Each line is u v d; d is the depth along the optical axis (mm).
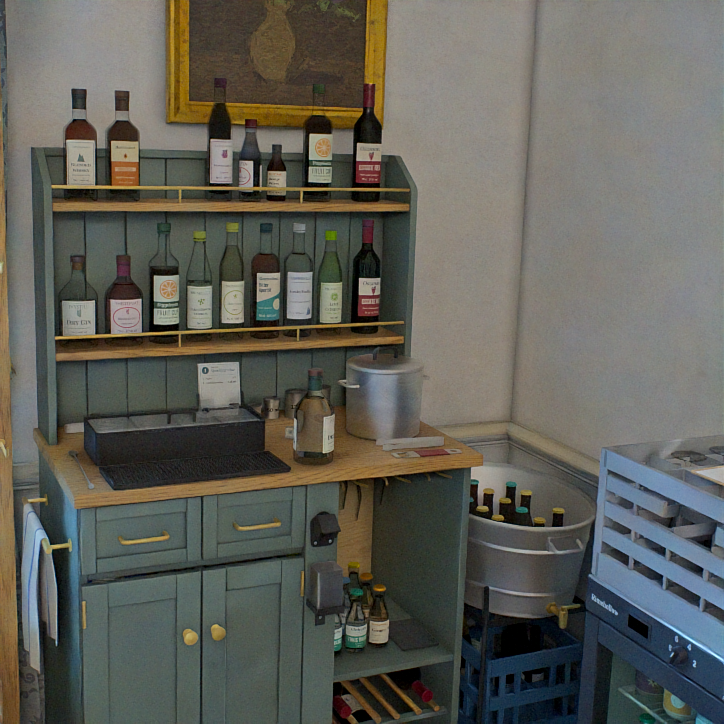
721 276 2594
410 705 2899
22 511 2898
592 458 3082
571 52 3077
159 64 2816
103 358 2699
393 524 3146
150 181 2813
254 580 2560
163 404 2942
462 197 3241
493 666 2902
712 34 2579
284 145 2991
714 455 2647
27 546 2631
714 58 2577
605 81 2947
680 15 2673
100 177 2761
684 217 2698
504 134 3257
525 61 3237
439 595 2916
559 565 2844
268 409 2986
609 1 2914
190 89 2836
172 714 2550
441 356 3317
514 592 2863
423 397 3320
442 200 3217
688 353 2710
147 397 2920
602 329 3016
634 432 2915
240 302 2870
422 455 2696
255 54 2886
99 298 2818
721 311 2600
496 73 3207
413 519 3030
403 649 2864
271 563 2569
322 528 2551
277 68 2917
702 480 2006
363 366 2799
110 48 2760
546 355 3266
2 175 2238
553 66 3157
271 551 2587
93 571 2398
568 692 3024
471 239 3281
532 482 3258
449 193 3221
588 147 3029
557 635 3117
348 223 3055
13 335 2801
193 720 2567
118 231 2805
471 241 3282
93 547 2388
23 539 2705
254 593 2574
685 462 2741
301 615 2628
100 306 2823
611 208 2953
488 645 3374
